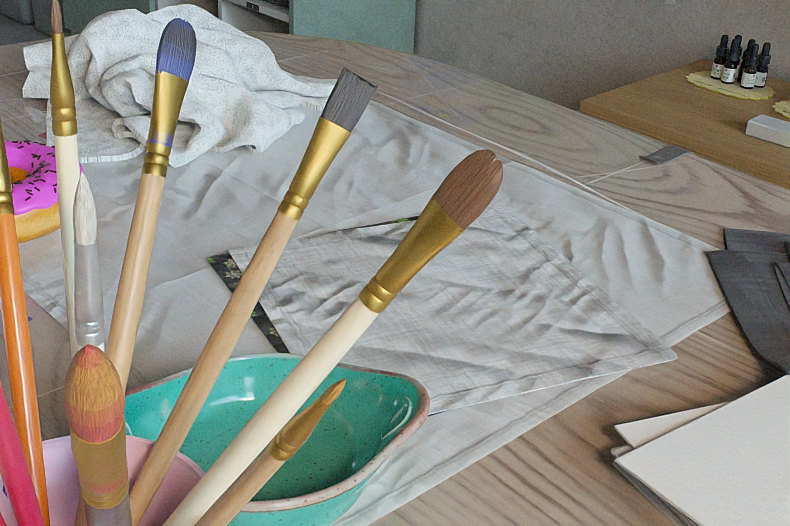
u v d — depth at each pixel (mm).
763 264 629
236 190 698
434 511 435
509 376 516
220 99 761
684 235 668
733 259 634
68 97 243
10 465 267
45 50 810
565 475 459
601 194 719
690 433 464
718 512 420
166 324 550
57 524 331
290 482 429
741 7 2115
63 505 329
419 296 580
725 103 1946
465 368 520
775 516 419
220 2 2668
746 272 620
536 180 734
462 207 248
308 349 528
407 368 517
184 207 673
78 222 232
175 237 636
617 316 572
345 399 463
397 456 463
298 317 555
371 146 776
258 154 753
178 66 326
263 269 307
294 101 818
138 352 525
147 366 515
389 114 838
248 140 729
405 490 444
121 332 317
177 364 518
